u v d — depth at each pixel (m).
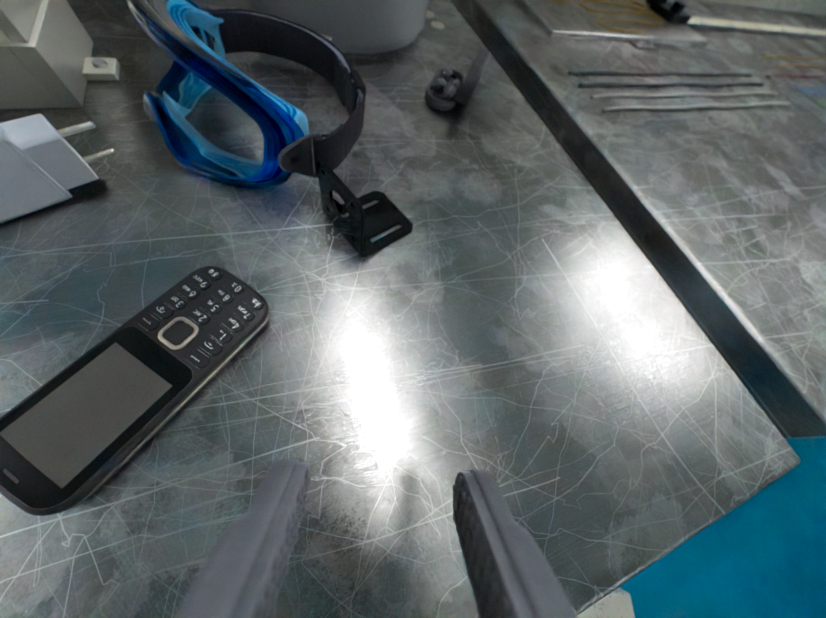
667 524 0.171
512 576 0.062
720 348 0.276
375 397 0.175
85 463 0.128
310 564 0.137
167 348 0.153
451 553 0.148
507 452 0.174
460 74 0.338
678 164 0.353
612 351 0.218
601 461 0.181
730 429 0.206
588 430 0.188
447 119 0.313
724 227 0.312
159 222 0.202
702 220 0.311
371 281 0.210
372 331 0.193
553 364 0.205
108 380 0.143
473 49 0.395
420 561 0.144
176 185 0.217
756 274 0.286
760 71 0.554
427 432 0.171
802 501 1.002
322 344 0.184
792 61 0.617
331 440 0.161
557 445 0.181
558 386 0.198
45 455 0.127
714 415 0.209
